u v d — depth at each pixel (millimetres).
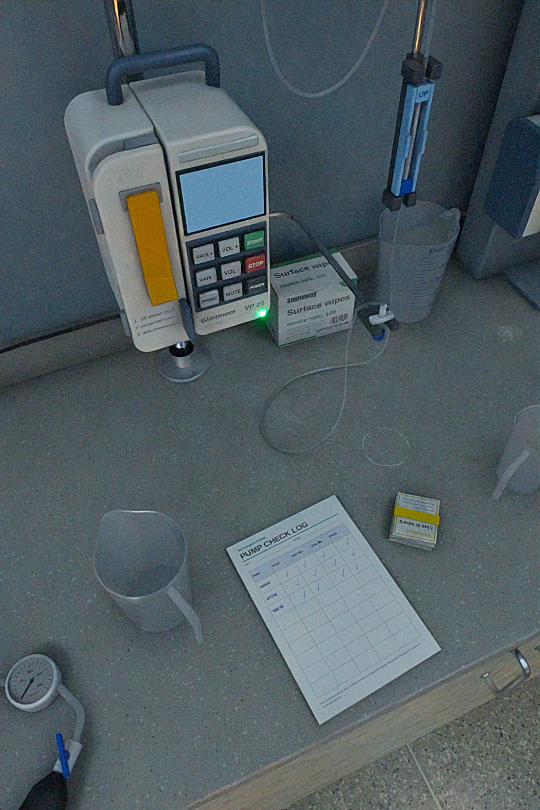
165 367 862
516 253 968
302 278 838
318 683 595
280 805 1105
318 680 597
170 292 545
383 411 815
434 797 1284
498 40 772
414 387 841
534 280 963
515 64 757
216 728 576
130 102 503
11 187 660
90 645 626
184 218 512
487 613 642
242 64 664
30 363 838
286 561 677
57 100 614
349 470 757
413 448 777
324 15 660
